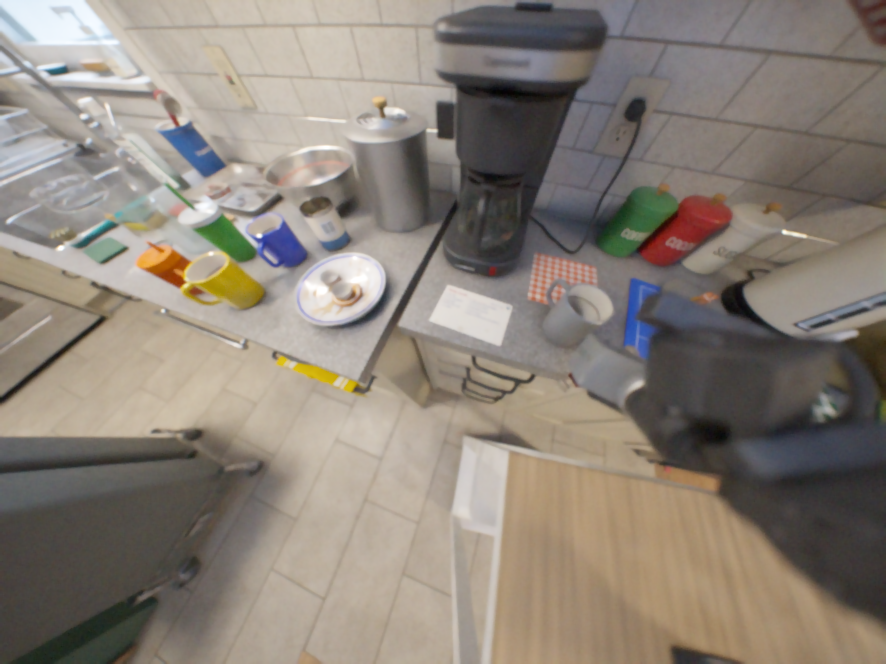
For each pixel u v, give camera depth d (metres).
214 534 0.915
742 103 0.312
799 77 0.276
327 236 0.462
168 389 1.237
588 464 0.643
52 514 0.461
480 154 0.264
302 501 0.979
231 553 0.884
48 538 0.462
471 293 0.435
